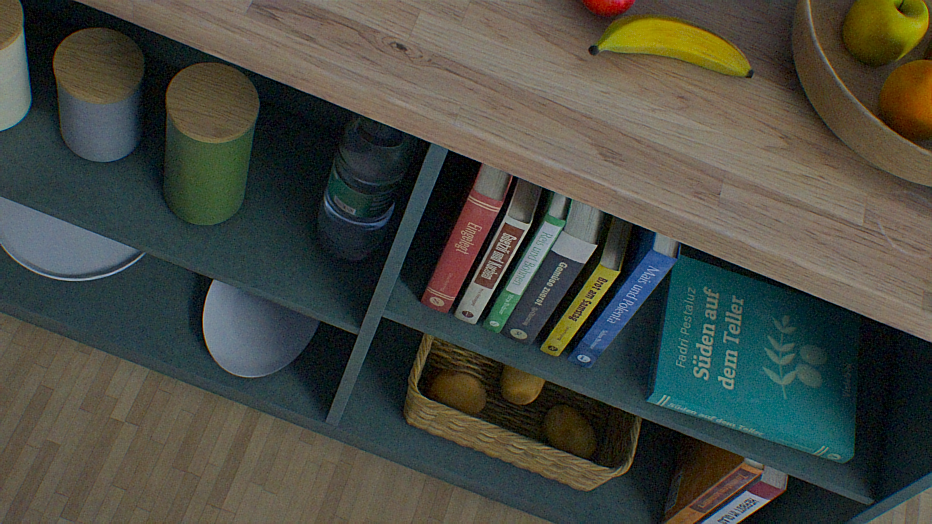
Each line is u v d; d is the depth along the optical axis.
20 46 1.406
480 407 1.772
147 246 1.472
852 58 1.223
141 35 1.574
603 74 1.145
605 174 1.089
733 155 1.137
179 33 1.079
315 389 1.771
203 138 1.334
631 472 1.833
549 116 1.105
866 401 1.537
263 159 1.571
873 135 1.101
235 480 1.798
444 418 1.699
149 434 1.799
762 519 1.803
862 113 1.089
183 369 1.737
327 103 1.579
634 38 1.134
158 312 1.768
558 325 1.398
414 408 1.706
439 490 1.869
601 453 1.819
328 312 1.489
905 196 1.165
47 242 1.679
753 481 1.597
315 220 1.547
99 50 1.424
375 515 1.825
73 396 1.798
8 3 1.388
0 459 1.729
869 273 1.109
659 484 1.835
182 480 1.779
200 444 1.811
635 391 1.462
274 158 1.576
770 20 1.235
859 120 1.100
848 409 1.489
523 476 1.786
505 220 1.255
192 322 1.774
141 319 1.757
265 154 1.575
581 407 1.858
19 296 1.728
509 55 1.128
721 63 1.158
